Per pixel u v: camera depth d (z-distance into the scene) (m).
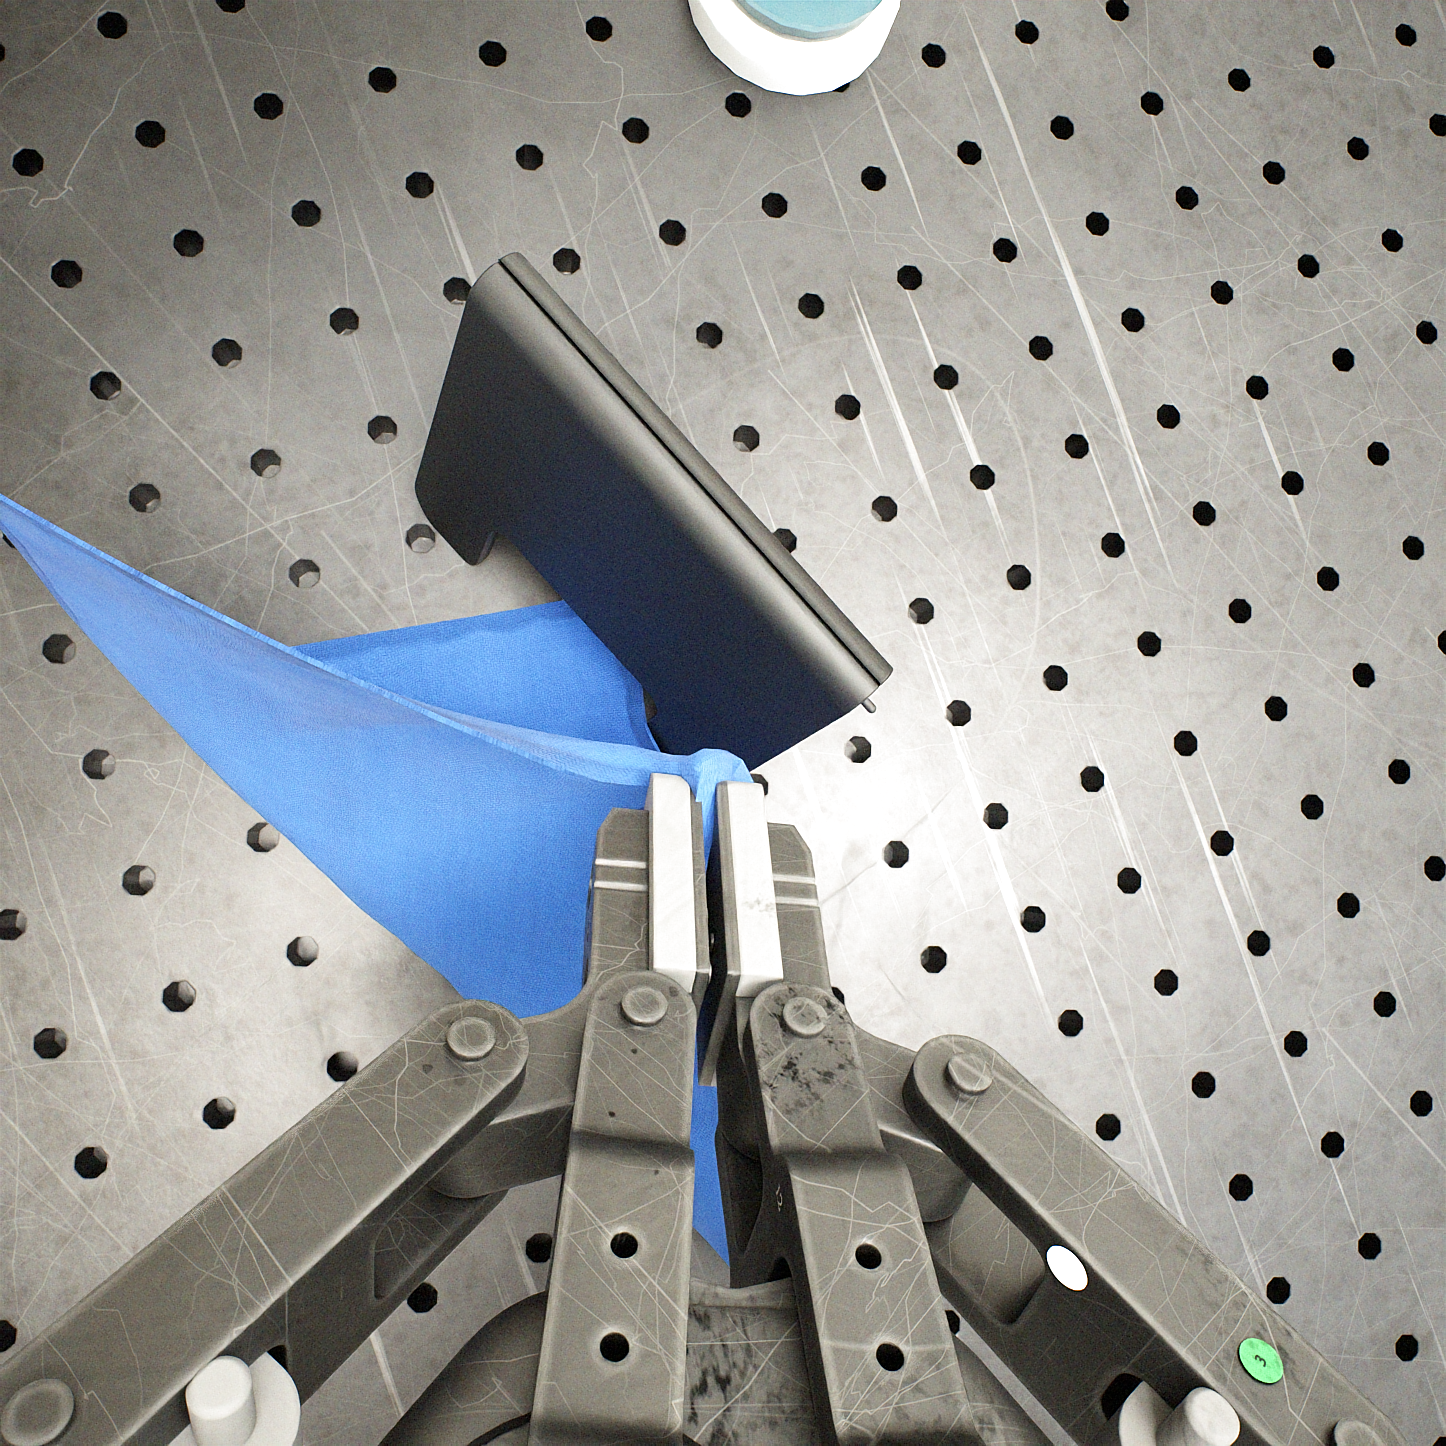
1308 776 0.298
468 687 0.265
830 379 0.286
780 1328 0.113
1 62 0.261
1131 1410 0.119
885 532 0.285
